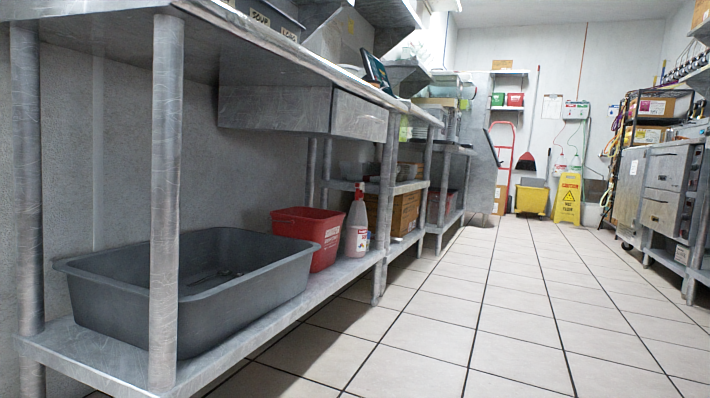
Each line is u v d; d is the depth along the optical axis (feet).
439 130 10.322
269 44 2.246
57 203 2.774
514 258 8.890
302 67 2.681
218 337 2.482
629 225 9.397
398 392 3.520
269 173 5.167
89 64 2.866
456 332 4.840
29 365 2.443
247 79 3.348
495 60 16.218
